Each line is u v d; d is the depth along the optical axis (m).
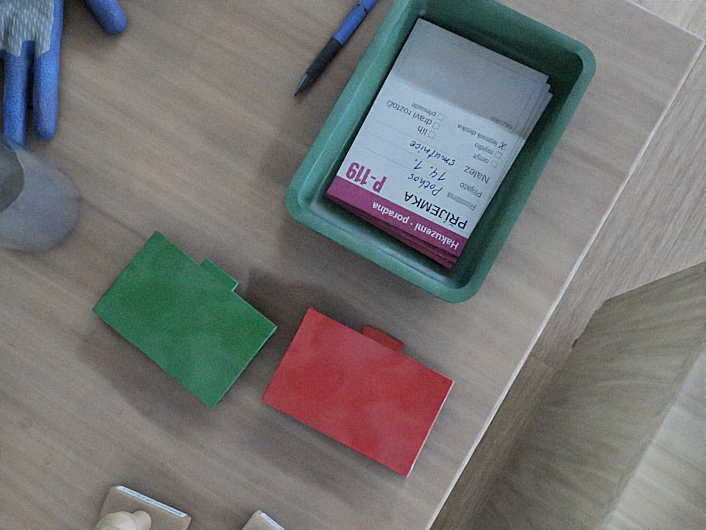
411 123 0.529
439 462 0.503
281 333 0.521
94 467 0.514
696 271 0.882
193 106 0.548
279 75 0.548
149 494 0.510
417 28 0.539
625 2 0.542
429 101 0.531
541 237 0.521
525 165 0.517
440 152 0.525
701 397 0.683
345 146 0.532
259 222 0.533
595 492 0.779
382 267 0.491
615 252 1.425
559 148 0.529
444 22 0.542
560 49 0.506
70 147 0.548
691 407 0.682
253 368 0.518
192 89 0.550
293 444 0.509
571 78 0.521
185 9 0.559
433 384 0.495
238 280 0.527
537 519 0.929
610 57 0.537
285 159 0.538
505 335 0.512
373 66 0.512
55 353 0.527
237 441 0.512
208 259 0.515
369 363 0.499
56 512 0.511
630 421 0.799
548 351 1.405
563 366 1.313
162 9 0.560
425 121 0.529
